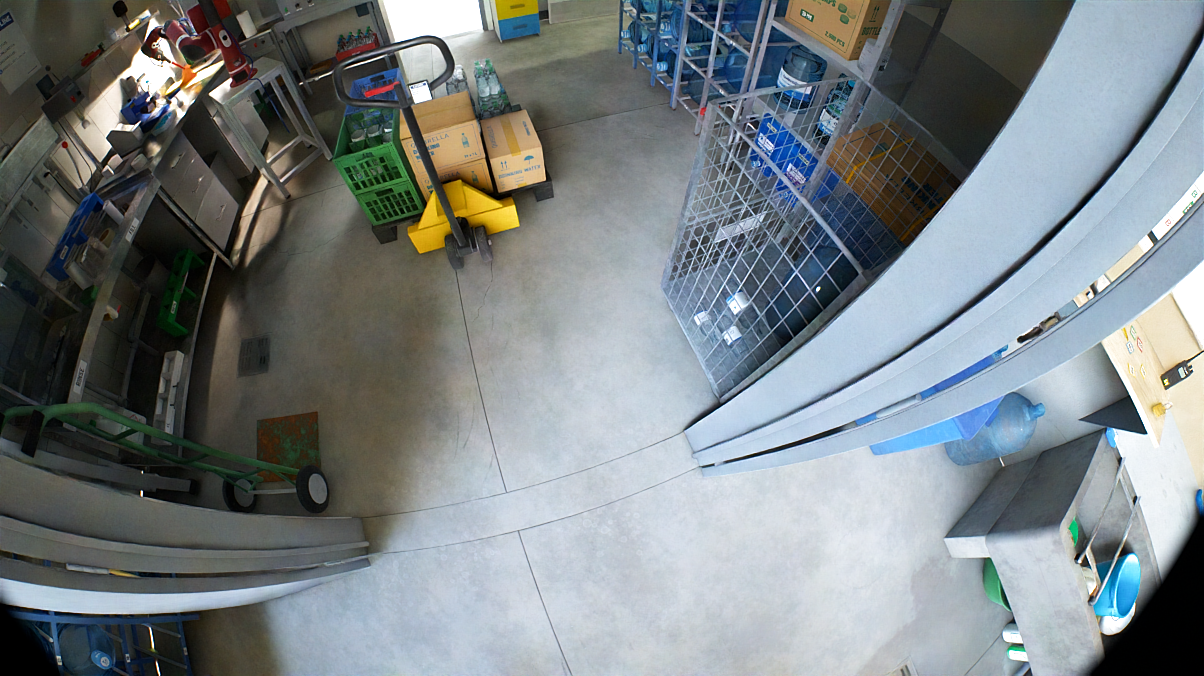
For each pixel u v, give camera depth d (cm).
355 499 108.7
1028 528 41.1
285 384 138.6
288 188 227.6
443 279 178.6
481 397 140.6
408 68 315.5
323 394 137.4
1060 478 45.1
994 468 86.6
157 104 173.6
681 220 122.8
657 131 248.3
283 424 125.2
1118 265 46.5
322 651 62.1
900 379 35.5
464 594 87.9
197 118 180.0
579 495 114.3
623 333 157.9
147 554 24.7
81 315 70.9
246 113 228.8
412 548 98.3
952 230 27.2
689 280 158.6
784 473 112.0
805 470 111.3
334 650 63.7
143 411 99.5
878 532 87.2
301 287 174.8
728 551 95.4
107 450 76.8
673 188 213.4
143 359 117.5
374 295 172.5
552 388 142.9
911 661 43.1
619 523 106.6
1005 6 72.7
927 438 82.3
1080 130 13.0
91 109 112.9
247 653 50.6
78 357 60.1
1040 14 60.6
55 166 82.9
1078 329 13.7
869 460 108.1
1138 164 8.2
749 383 101.2
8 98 52.6
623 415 134.4
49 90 74.1
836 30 124.0
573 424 132.8
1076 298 50.6
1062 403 63.3
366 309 167.2
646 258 183.1
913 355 32.4
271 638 59.6
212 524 44.7
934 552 73.0
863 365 42.0
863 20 110.3
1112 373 43.6
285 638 61.6
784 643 66.3
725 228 140.6
